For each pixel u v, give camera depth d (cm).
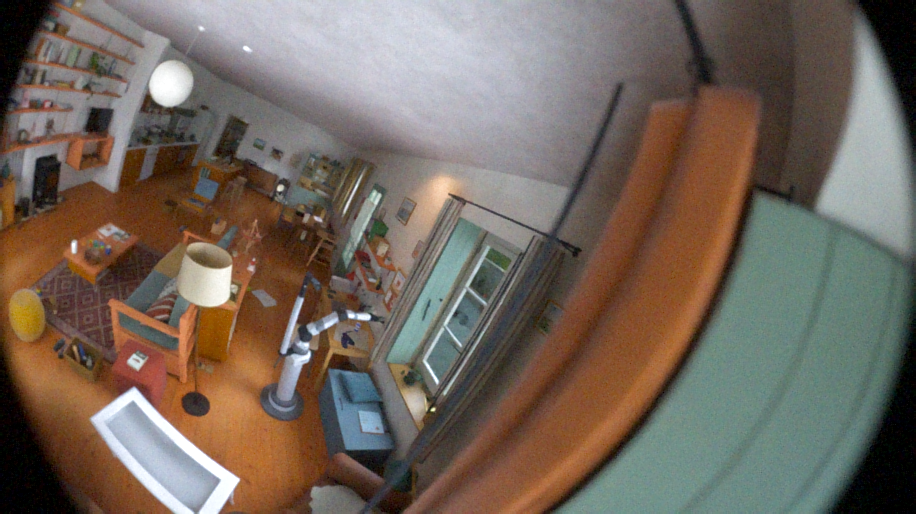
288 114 777.3
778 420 7.0
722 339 14.1
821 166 7.9
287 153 821.5
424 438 31.7
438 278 253.4
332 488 123.4
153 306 136.0
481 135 164.5
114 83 162.2
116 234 155.3
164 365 124.3
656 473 13.0
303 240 536.0
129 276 172.4
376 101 199.6
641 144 27.8
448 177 306.1
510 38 63.8
